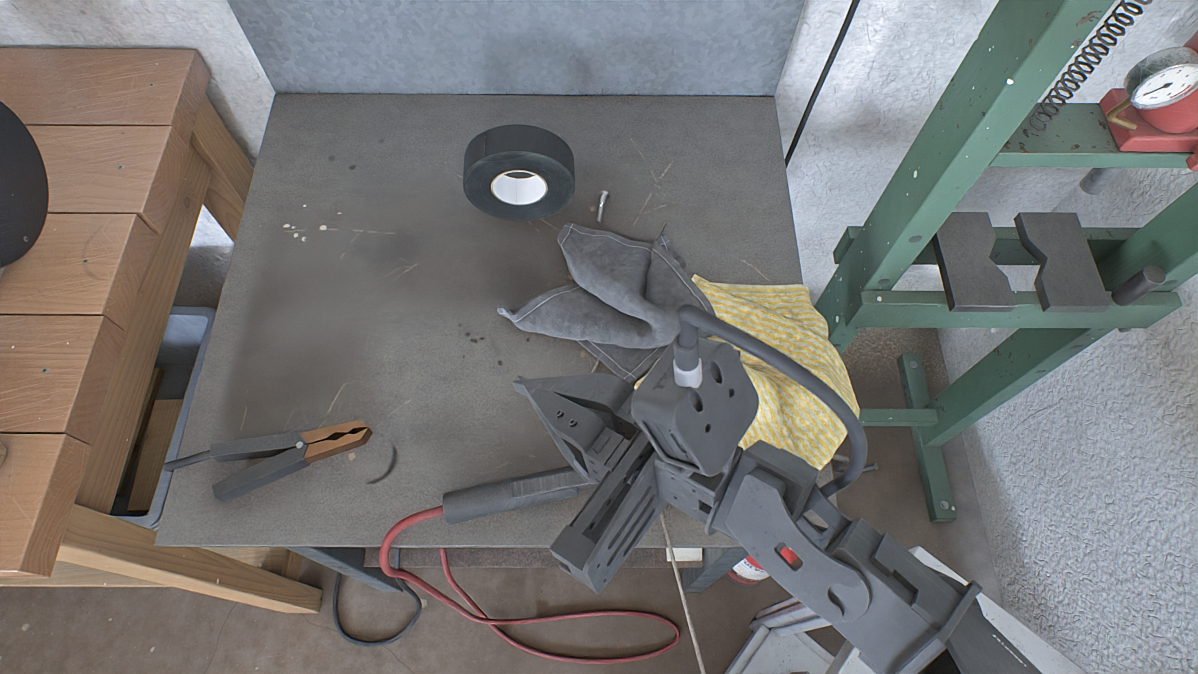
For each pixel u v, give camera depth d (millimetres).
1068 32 575
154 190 876
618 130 992
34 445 722
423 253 899
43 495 699
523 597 1469
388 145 976
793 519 332
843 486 357
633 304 812
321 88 1012
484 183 850
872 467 832
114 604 1456
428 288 876
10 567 669
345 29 921
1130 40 970
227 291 872
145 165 883
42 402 743
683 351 269
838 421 787
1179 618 1031
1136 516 1113
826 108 1086
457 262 893
